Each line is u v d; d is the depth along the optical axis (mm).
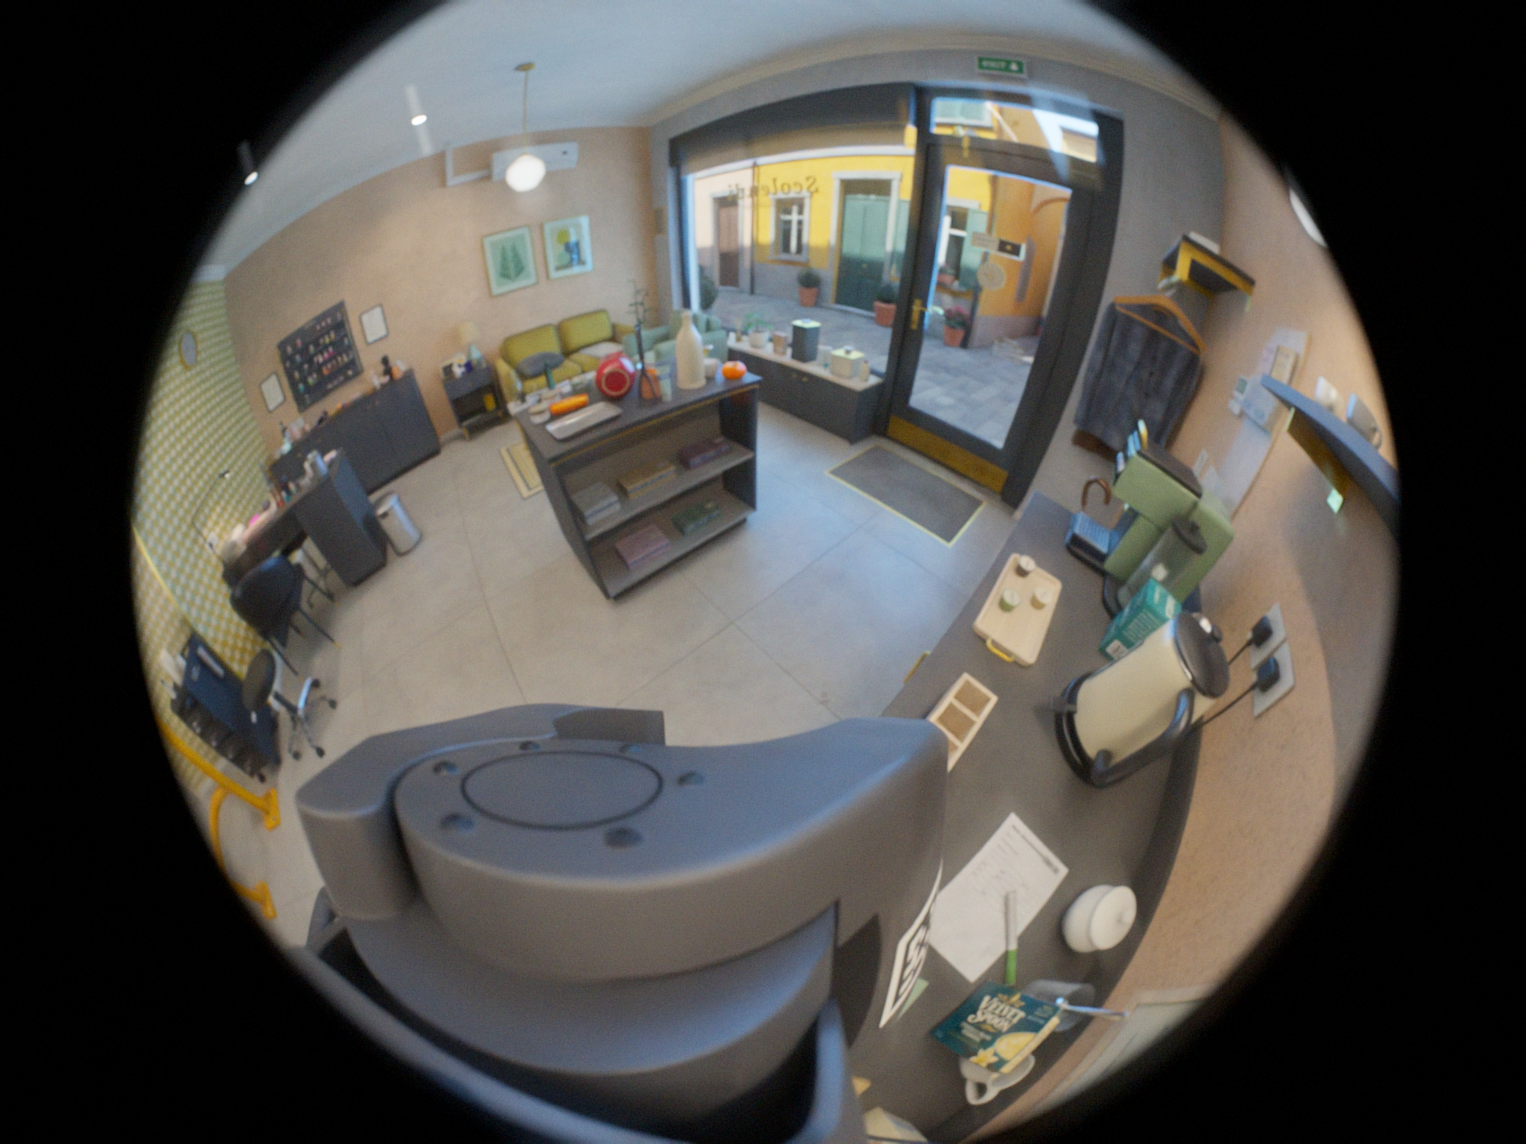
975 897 253
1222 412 544
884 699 1331
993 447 2145
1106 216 866
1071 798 315
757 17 592
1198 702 200
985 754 379
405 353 2113
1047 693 429
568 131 1775
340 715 967
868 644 1508
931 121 1125
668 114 1971
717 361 1460
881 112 1186
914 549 1913
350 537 1394
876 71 955
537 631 1487
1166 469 410
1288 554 195
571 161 1959
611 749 52
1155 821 248
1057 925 197
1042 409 1758
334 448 1759
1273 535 249
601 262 2996
